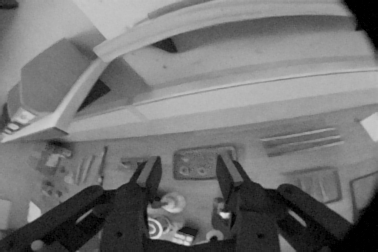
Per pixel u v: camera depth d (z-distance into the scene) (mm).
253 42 165
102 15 144
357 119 227
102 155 633
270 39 152
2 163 621
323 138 277
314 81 190
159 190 438
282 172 306
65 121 151
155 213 389
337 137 255
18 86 176
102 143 711
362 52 87
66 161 768
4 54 199
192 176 422
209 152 448
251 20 132
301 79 197
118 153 620
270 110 367
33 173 842
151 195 70
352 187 150
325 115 312
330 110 307
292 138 343
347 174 183
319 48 131
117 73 292
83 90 184
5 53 197
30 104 130
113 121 438
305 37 126
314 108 318
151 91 342
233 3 63
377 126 161
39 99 142
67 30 181
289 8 52
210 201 351
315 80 187
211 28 158
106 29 167
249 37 159
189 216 345
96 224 50
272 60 187
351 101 236
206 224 309
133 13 144
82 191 56
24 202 666
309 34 118
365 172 144
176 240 252
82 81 185
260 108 365
